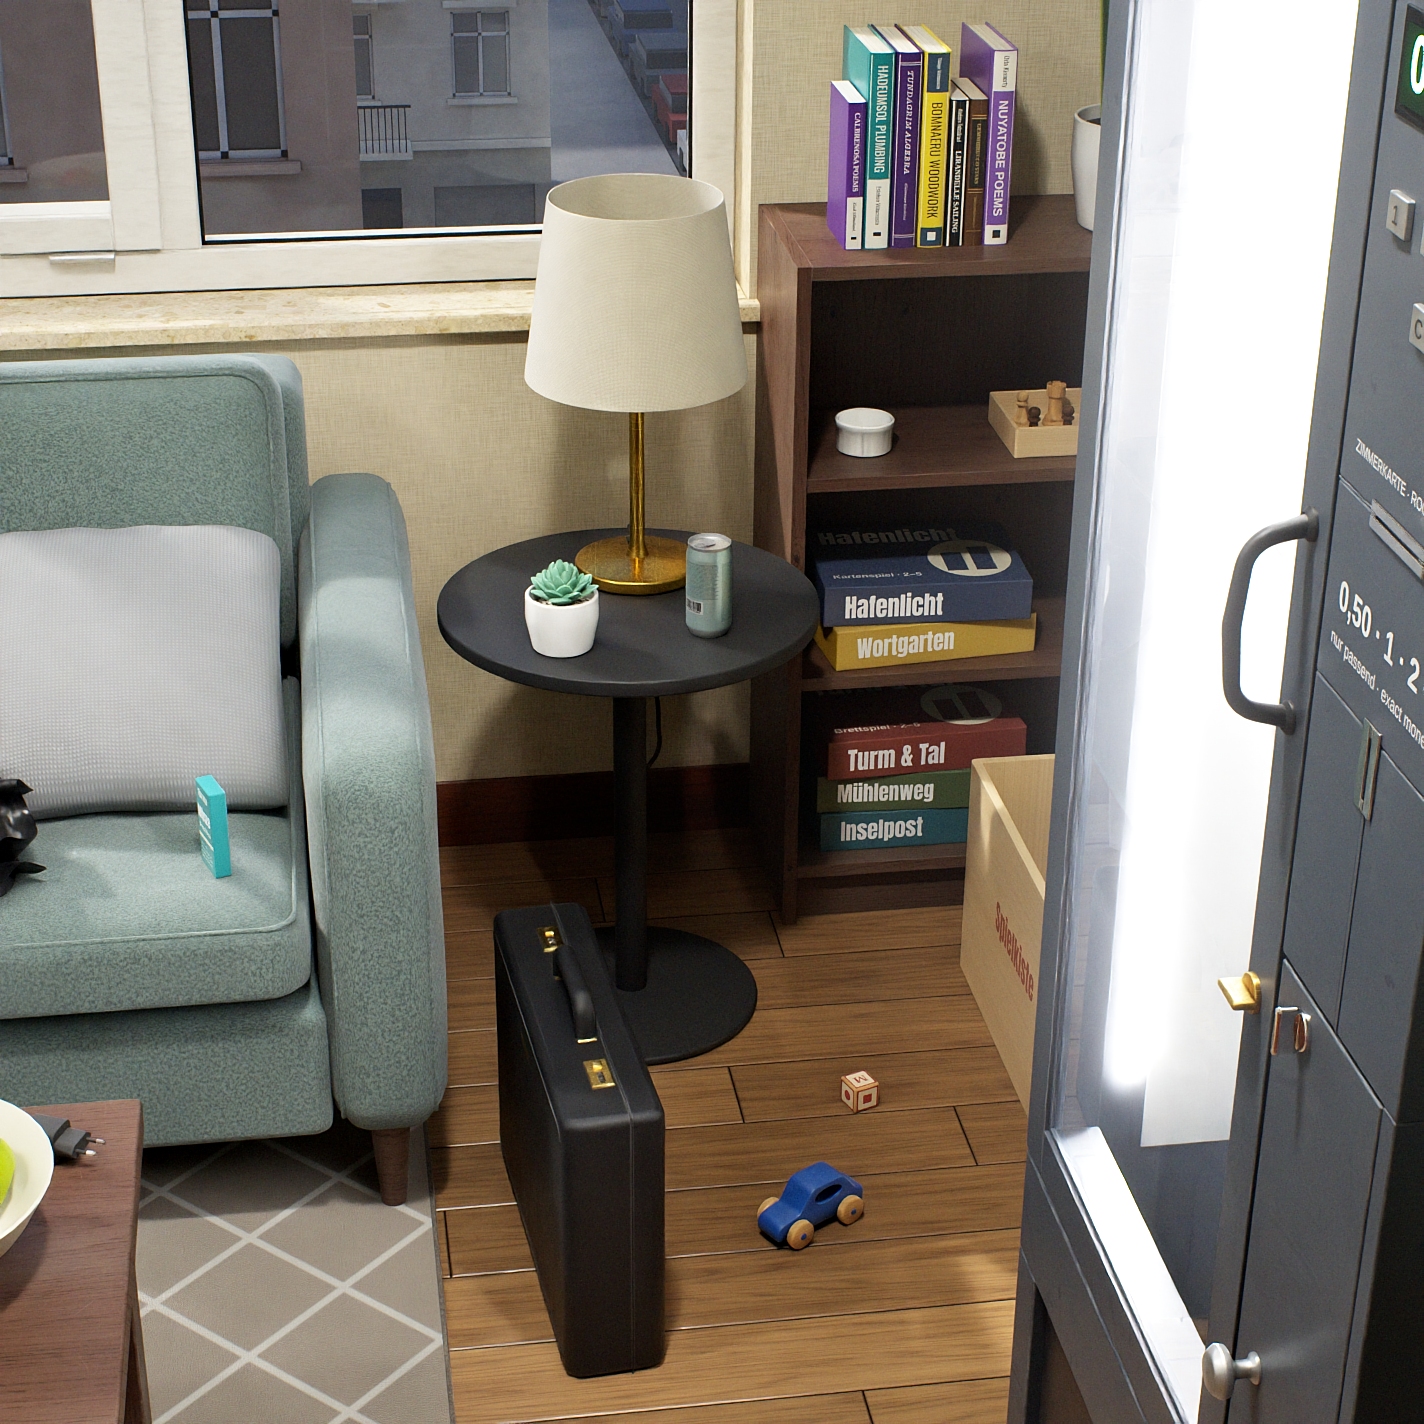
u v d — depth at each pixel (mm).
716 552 2993
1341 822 1466
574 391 2996
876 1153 3084
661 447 3520
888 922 3552
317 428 3437
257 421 3120
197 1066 2803
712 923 3545
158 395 3088
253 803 2885
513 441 3485
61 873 2770
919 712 3548
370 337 3394
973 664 3435
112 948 2696
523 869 3670
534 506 3529
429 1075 2839
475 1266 2890
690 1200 3000
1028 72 3373
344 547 3142
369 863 2706
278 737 2905
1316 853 1507
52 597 2926
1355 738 1439
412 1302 2825
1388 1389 1498
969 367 3516
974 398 3536
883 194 3187
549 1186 2712
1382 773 1404
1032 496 3612
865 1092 3148
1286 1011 1533
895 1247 2927
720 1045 3283
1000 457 3348
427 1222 2949
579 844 3735
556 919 2935
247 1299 2827
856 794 3516
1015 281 3473
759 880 3649
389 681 2819
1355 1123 1472
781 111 3347
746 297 3461
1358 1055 1461
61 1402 2044
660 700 3684
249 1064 2812
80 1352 2096
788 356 3240
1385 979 1416
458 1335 2787
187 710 2866
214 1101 2825
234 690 2896
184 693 2875
